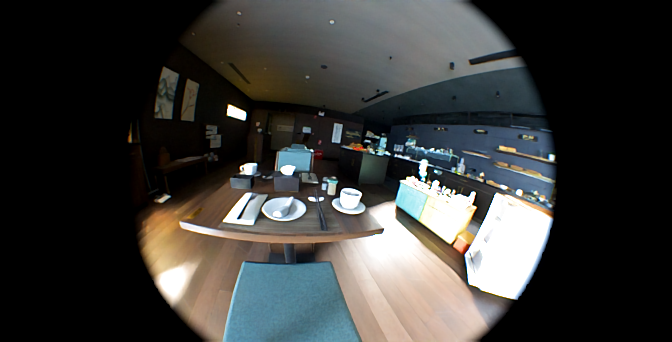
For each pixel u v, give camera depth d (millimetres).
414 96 2971
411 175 3935
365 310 564
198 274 425
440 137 3468
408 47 1279
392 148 5606
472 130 2371
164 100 737
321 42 1521
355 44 1510
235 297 234
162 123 847
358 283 791
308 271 452
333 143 7080
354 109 5812
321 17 957
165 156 968
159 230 457
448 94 2154
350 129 7120
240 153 4798
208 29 595
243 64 1927
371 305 602
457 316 363
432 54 1220
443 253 1089
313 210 464
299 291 349
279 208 390
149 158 684
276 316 230
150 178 722
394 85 2709
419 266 949
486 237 745
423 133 4169
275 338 158
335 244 1225
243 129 4722
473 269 673
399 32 1034
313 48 1694
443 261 966
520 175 1170
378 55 1701
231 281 529
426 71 1716
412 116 4709
